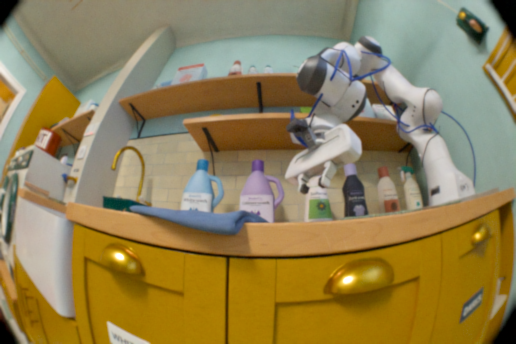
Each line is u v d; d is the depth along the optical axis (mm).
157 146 1027
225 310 172
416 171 784
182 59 1428
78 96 1657
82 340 124
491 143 237
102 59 1495
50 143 561
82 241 213
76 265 195
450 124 476
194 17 1295
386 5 623
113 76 1594
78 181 656
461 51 260
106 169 878
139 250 205
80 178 667
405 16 516
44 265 169
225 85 897
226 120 717
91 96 1523
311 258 187
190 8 1185
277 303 176
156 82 1328
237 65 967
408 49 633
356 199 580
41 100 866
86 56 1340
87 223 221
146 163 989
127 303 179
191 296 179
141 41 1441
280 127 754
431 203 350
